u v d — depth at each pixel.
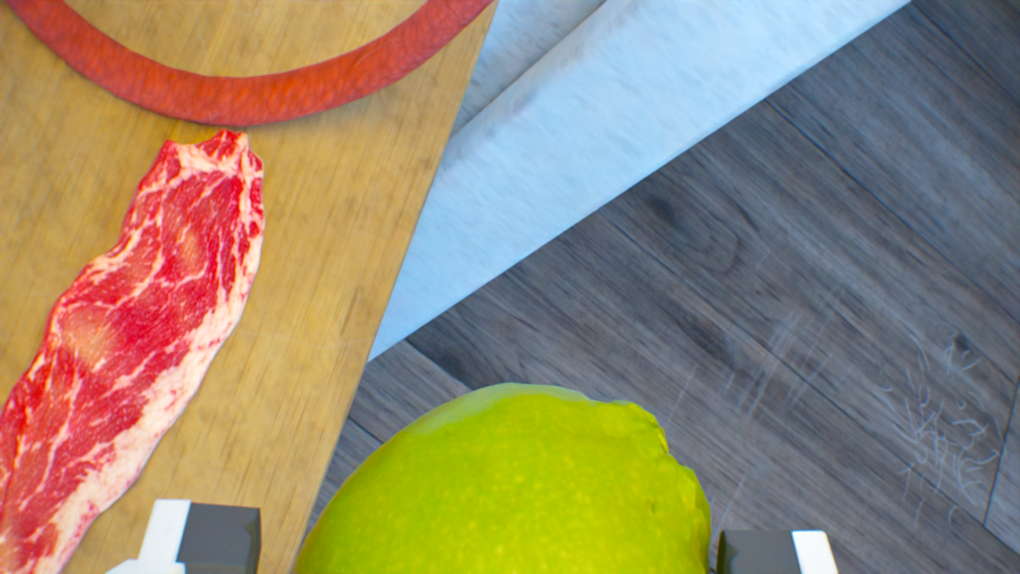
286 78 0.516
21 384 0.480
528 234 0.713
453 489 0.234
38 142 0.502
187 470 0.506
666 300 1.517
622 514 0.233
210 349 0.505
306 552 0.246
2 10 0.503
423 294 0.804
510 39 0.644
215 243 0.509
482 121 0.674
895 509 1.585
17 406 0.478
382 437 1.390
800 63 0.544
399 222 0.546
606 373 1.482
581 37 0.598
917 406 1.613
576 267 1.485
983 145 1.694
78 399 0.485
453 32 0.486
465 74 0.563
